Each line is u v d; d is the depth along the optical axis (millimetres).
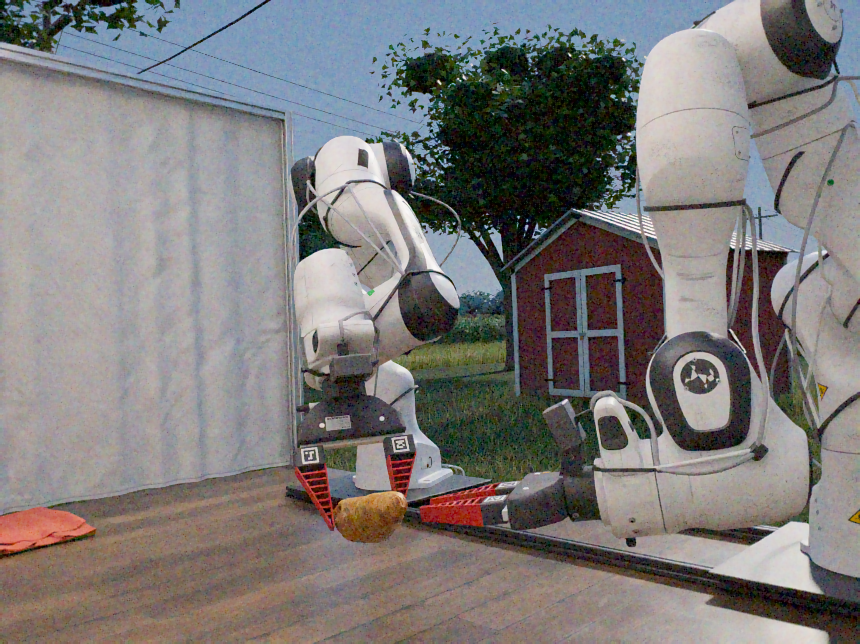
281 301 1935
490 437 7799
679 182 712
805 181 848
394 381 1447
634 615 825
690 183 708
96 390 1583
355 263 1397
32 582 1017
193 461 1729
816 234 857
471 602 884
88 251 1584
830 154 830
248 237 1880
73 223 1571
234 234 1847
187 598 933
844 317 872
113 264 1619
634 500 652
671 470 631
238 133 1871
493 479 5428
